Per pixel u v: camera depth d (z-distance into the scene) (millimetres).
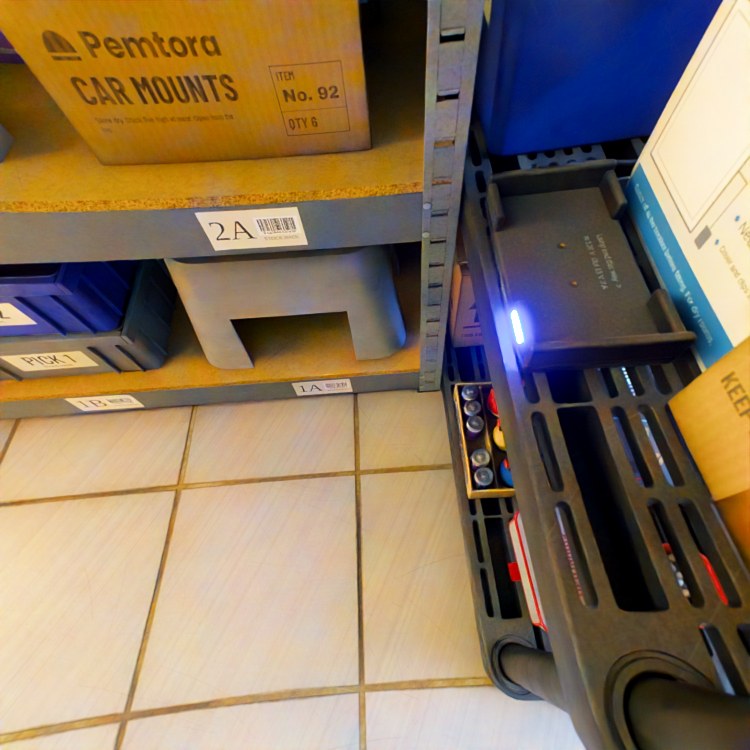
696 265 331
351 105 432
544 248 385
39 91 539
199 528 741
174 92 417
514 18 366
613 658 251
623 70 406
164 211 461
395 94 517
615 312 347
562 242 387
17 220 469
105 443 827
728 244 302
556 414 323
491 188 403
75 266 604
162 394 798
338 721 610
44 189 459
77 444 830
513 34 374
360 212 471
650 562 276
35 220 469
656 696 224
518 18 365
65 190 458
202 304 663
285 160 470
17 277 584
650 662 250
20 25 380
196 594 693
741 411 258
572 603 264
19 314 644
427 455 781
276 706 621
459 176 439
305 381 785
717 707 187
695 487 293
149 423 843
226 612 678
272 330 825
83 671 659
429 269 548
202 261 614
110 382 785
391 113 500
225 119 437
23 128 507
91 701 642
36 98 533
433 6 327
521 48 381
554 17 366
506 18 371
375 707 614
